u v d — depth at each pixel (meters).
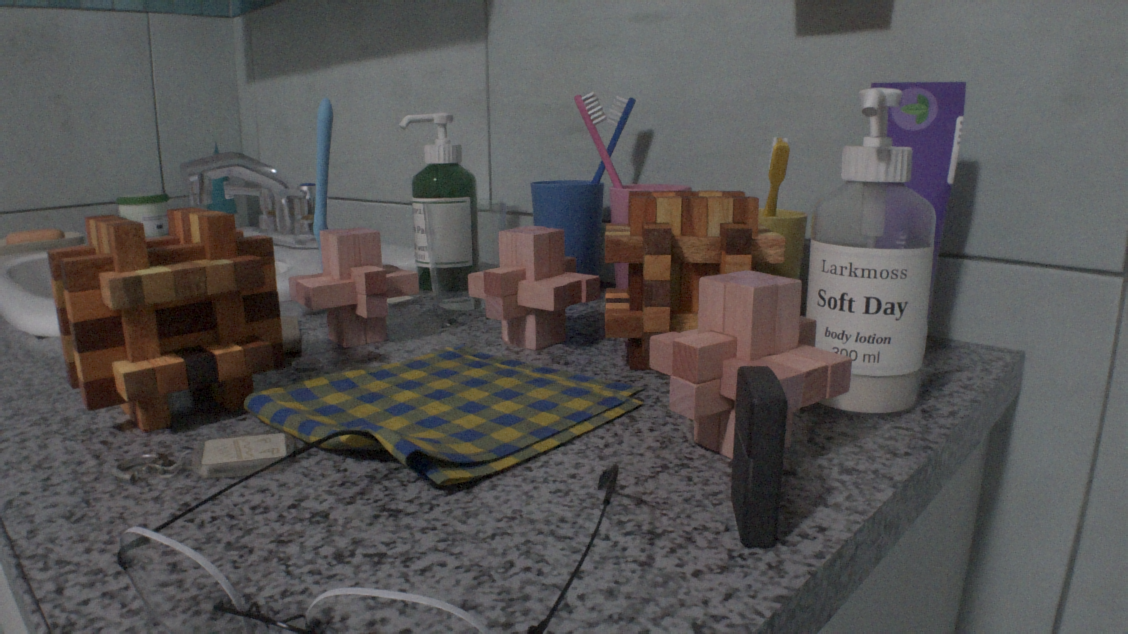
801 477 0.302
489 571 0.239
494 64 0.780
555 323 0.503
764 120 0.578
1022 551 0.492
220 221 0.363
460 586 0.230
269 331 0.398
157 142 1.149
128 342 0.340
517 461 0.316
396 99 0.912
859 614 0.331
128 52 1.092
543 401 0.384
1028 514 0.486
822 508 0.276
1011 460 0.489
